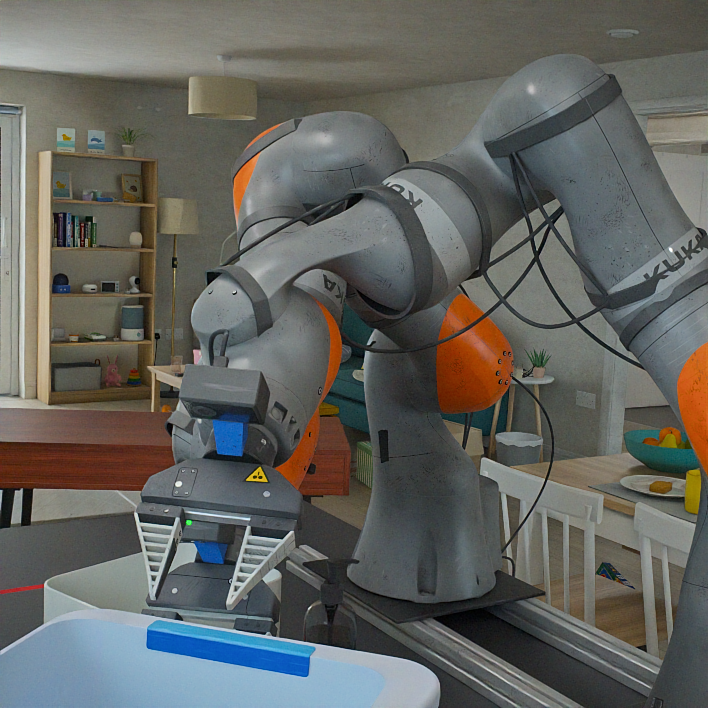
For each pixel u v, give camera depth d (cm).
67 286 759.4
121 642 73.7
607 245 111.2
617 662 147.8
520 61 595.7
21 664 69.9
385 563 164.5
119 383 791.1
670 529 224.8
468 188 108.3
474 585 164.8
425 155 731.0
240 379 87.8
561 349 624.2
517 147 111.3
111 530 206.1
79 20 528.1
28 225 762.0
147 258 793.8
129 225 799.7
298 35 542.8
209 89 611.5
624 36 490.6
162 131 806.5
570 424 619.8
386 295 108.1
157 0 467.9
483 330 158.3
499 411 655.6
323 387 103.7
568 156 108.4
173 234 822.1
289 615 166.7
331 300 126.6
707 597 114.6
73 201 746.4
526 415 651.8
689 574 119.0
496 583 172.1
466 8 454.3
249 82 618.9
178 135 813.8
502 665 141.8
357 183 133.4
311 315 102.9
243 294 99.6
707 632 113.6
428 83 710.5
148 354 797.9
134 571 143.4
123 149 768.7
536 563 297.9
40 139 758.6
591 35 504.7
